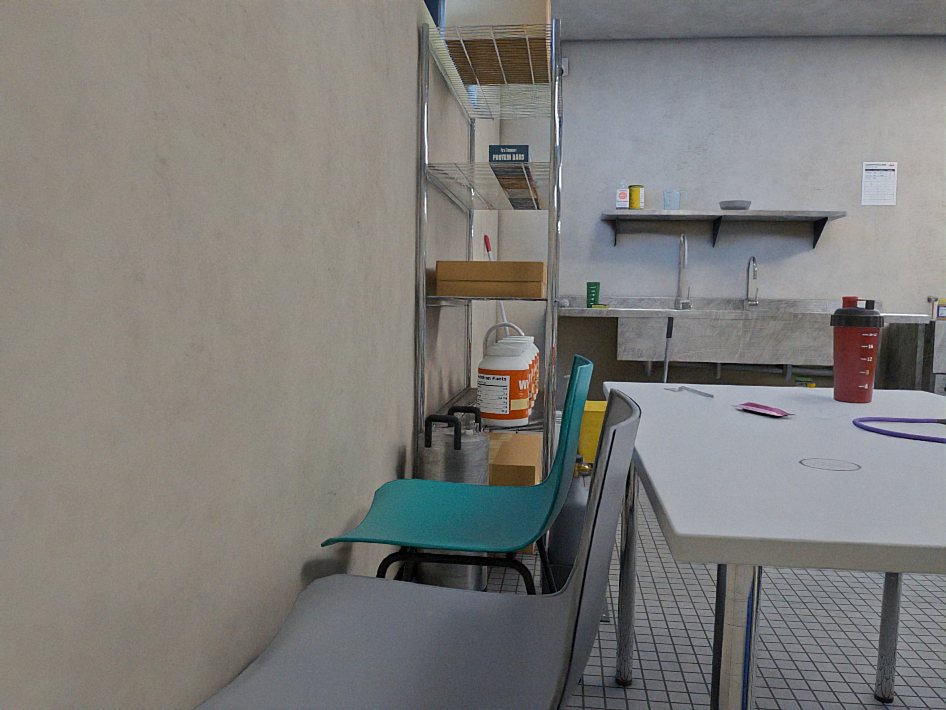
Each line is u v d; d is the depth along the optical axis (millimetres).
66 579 709
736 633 642
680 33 4666
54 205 680
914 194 4639
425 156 2301
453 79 2970
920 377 4113
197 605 973
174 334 901
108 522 776
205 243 972
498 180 2610
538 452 2658
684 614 2148
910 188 4640
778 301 4780
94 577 753
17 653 644
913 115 4606
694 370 4896
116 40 765
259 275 1148
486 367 2410
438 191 2699
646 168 4844
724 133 4764
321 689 857
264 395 1180
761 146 4740
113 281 775
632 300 4900
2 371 621
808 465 857
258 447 1161
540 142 4920
